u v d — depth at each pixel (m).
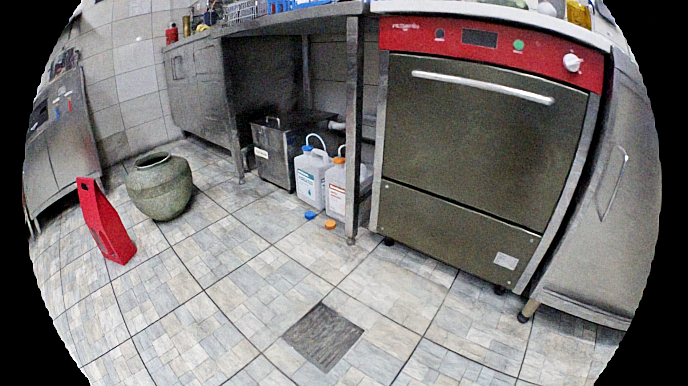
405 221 0.862
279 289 0.842
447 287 0.839
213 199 1.327
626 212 0.361
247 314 0.743
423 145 0.710
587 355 0.457
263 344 0.656
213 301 0.775
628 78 0.248
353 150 0.832
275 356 0.625
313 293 0.833
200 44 1.321
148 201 0.987
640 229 0.325
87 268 0.783
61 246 0.846
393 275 0.901
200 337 0.646
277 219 1.188
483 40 0.491
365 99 1.501
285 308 0.775
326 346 0.661
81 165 1.136
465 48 0.527
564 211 0.511
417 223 0.833
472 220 0.701
